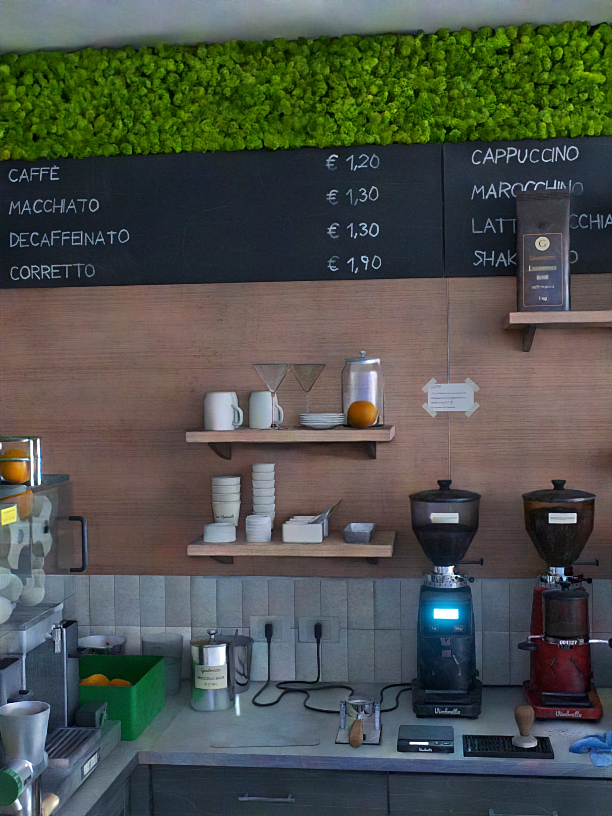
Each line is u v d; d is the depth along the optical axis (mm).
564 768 2431
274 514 3035
